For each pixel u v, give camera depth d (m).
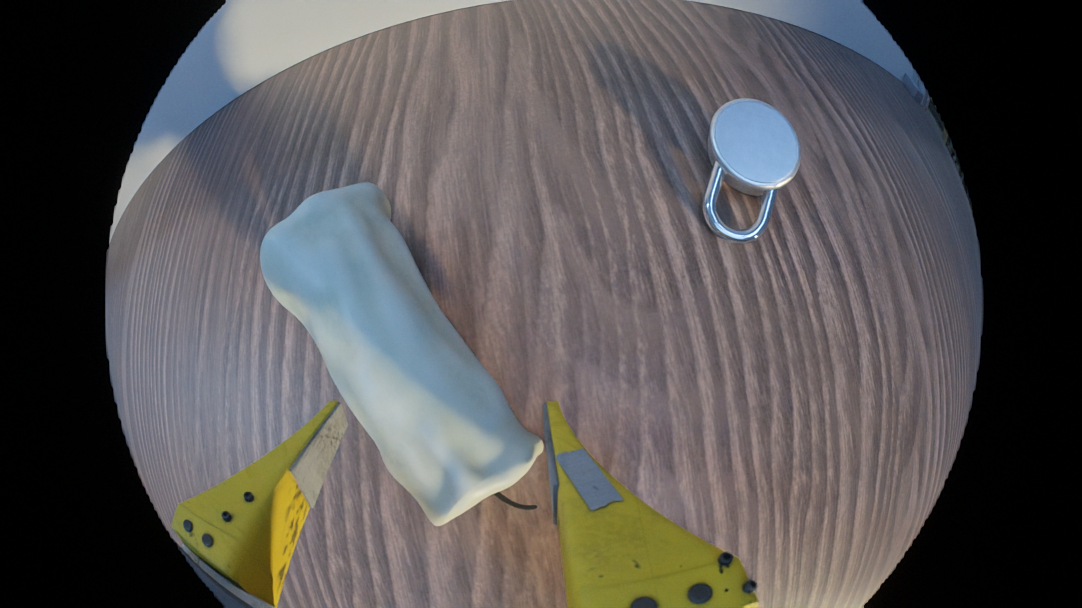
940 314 0.147
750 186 0.151
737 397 0.142
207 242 0.175
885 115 0.210
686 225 0.167
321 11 0.192
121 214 0.215
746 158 0.149
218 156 0.202
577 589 0.052
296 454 0.083
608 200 0.171
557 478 0.083
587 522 0.067
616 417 0.141
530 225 0.168
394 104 0.199
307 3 0.177
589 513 0.070
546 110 0.191
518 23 0.224
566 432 0.100
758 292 0.156
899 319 0.148
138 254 0.182
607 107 0.191
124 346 0.153
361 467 0.136
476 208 0.171
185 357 0.151
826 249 0.162
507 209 0.171
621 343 0.150
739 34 0.227
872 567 0.099
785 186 0.175
